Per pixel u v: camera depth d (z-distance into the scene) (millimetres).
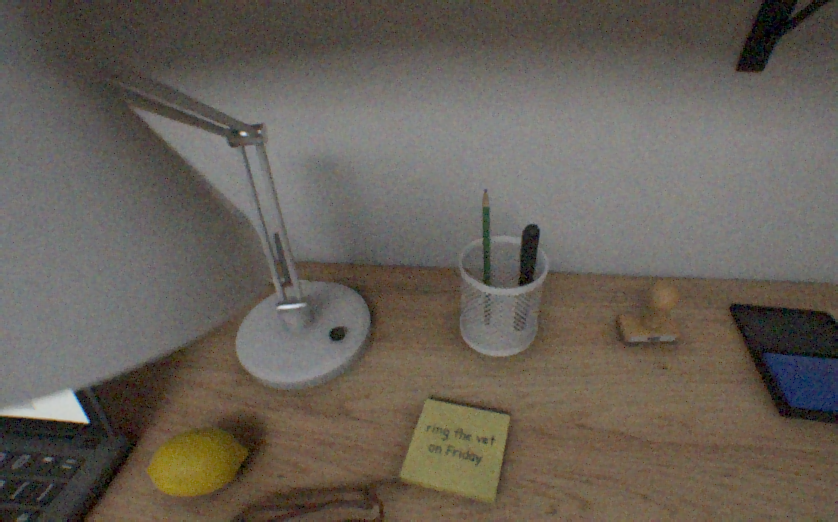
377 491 299
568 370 379
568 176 425
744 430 313
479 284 342
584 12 318
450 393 368
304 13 347
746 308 418
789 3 287
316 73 385
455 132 410
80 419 303
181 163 129
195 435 288
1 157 87
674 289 354
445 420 335
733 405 332
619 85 354
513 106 383
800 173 380
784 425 313
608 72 348
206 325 111
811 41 306
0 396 79
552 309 444
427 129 412
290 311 397
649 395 349
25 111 93
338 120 417
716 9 300
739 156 379
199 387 382
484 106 387
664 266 487
